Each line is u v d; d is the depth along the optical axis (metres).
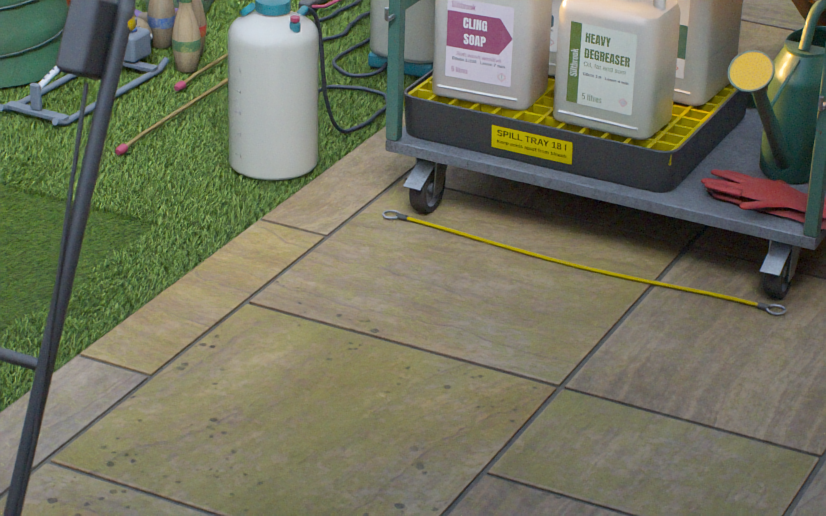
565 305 3.860
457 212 4.187
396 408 3.532
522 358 3.687
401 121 4.105
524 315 3.823
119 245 4.059
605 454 3.421
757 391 3.606
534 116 4.040
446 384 3.604
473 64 4.040
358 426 3.479
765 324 3.815
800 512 3.285
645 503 3.299
